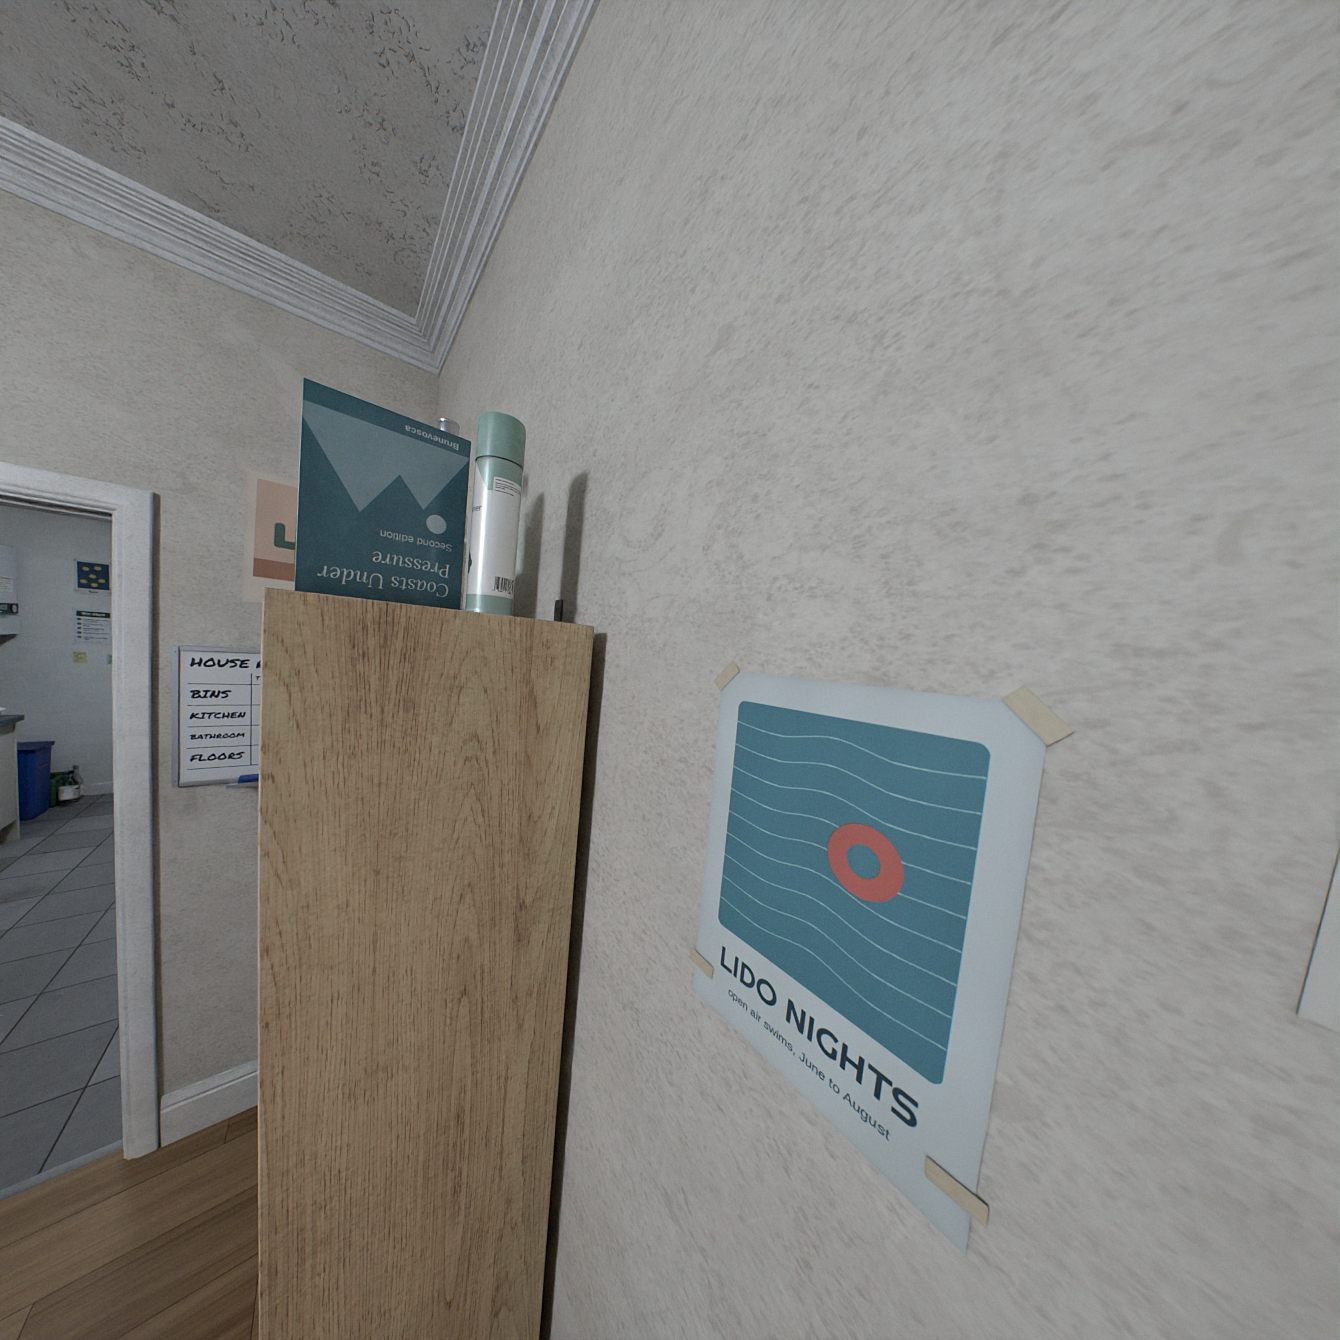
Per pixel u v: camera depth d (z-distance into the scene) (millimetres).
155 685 1174
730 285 361
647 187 469
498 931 458
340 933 363
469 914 435
